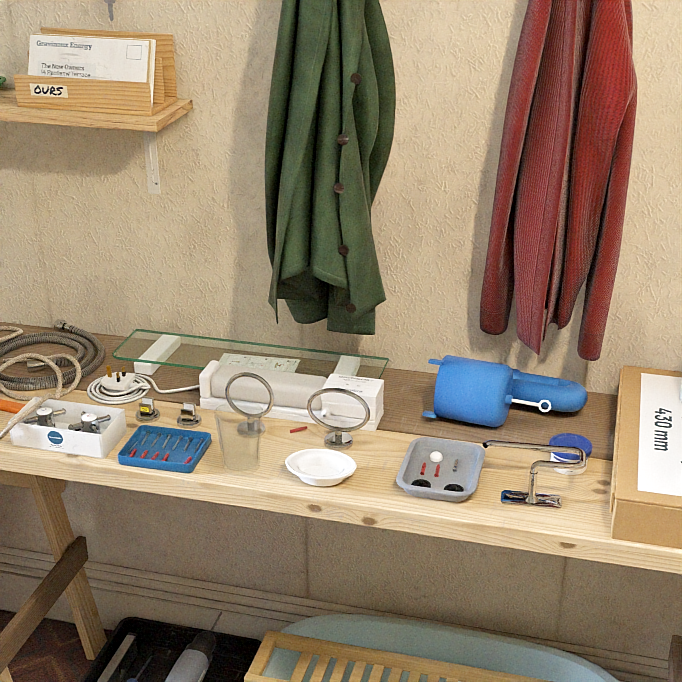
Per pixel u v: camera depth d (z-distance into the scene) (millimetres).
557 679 2183
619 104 1596
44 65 1879
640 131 1763
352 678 2105
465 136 1841
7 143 2077
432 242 1940
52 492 2319
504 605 2248
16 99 1937
